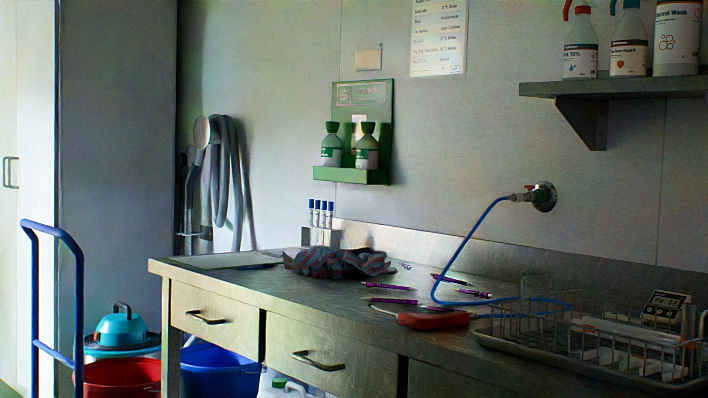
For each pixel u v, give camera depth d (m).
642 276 1.757
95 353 2.931
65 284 3.138
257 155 2.980
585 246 1.892
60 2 3.038
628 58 1.654
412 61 2.324
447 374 1.402
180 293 2.167
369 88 2.467
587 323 1.457
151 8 3.281
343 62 2.575
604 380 1.194
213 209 3.160
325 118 2.655
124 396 2.380
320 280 1.982
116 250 3.265
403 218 2.375
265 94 2.928
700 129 1.670
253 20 2.978
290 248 2.545
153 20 3.291
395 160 2.396
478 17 2.131
